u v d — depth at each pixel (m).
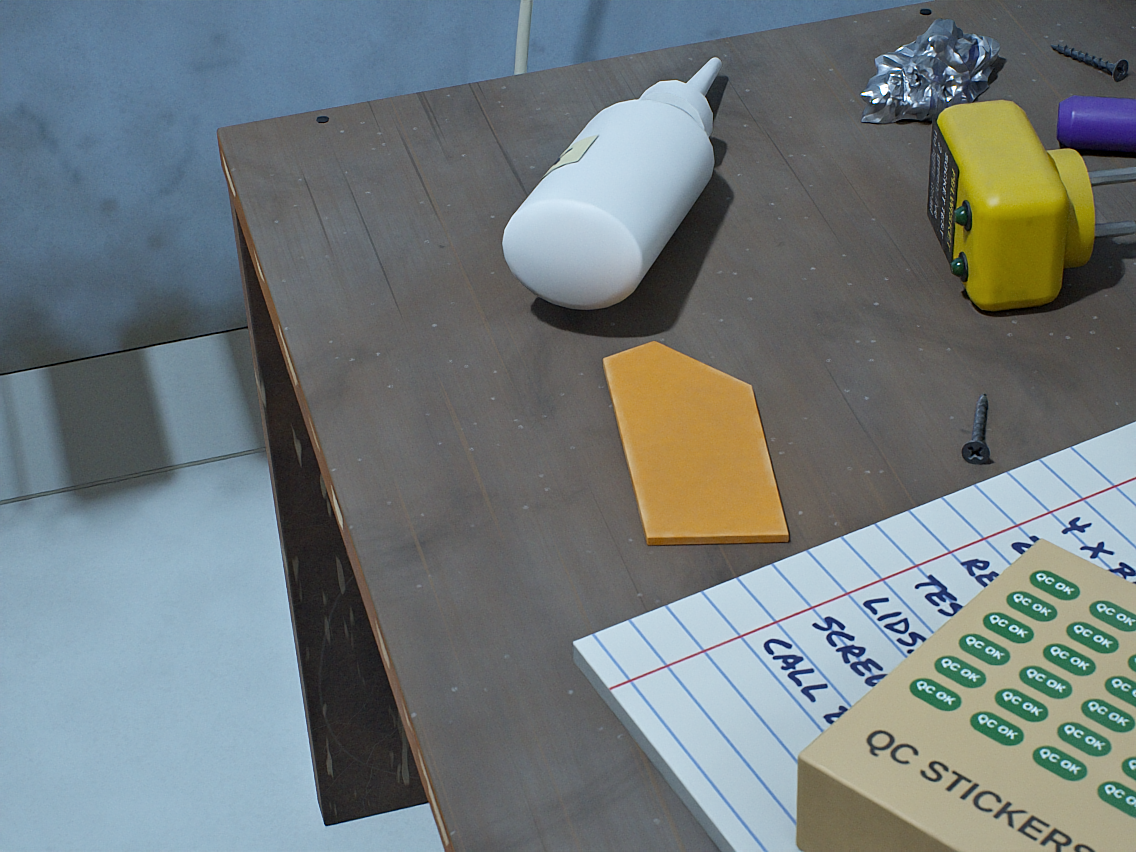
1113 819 0.560
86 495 1.262
